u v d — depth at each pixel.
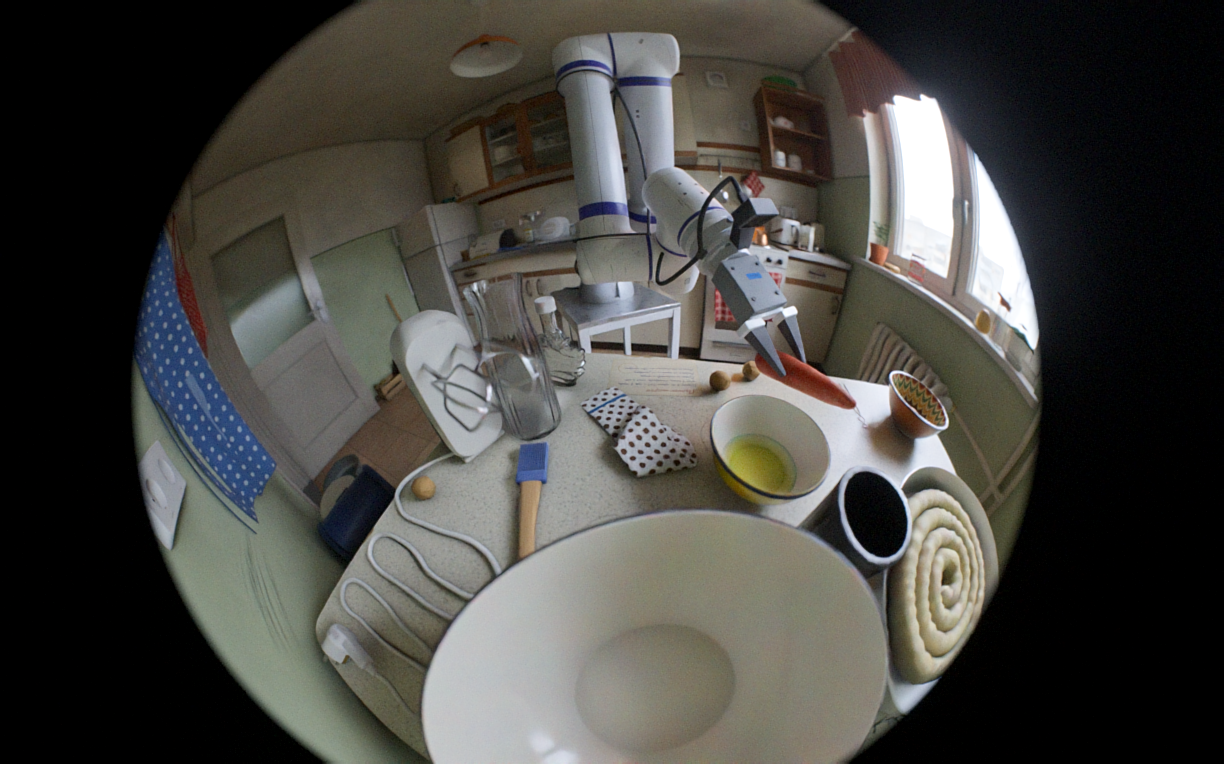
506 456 0.323
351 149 0.920
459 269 1.916
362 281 1.589
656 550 0.147
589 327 0.732
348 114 0.517
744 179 1.258
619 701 0.097
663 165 0.490
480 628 0.098
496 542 0.228
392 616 0.145
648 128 0.398
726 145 1.133
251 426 0.720
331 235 1.161
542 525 0.242
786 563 0.107
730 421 0.276
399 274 1.945
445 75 0.661
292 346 1.006
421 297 2.134
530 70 0.897
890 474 0.175
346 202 1.161
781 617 0.102
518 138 1.291
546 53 0.701
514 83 1.048
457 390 0.271
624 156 1.247
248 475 0.198
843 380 0.336
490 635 0.102
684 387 0.387
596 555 0.140
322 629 0.101
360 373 1.735
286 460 0.992
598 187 0.380
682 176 0.304
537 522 0.245
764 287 0.272
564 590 0.142
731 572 0.137
